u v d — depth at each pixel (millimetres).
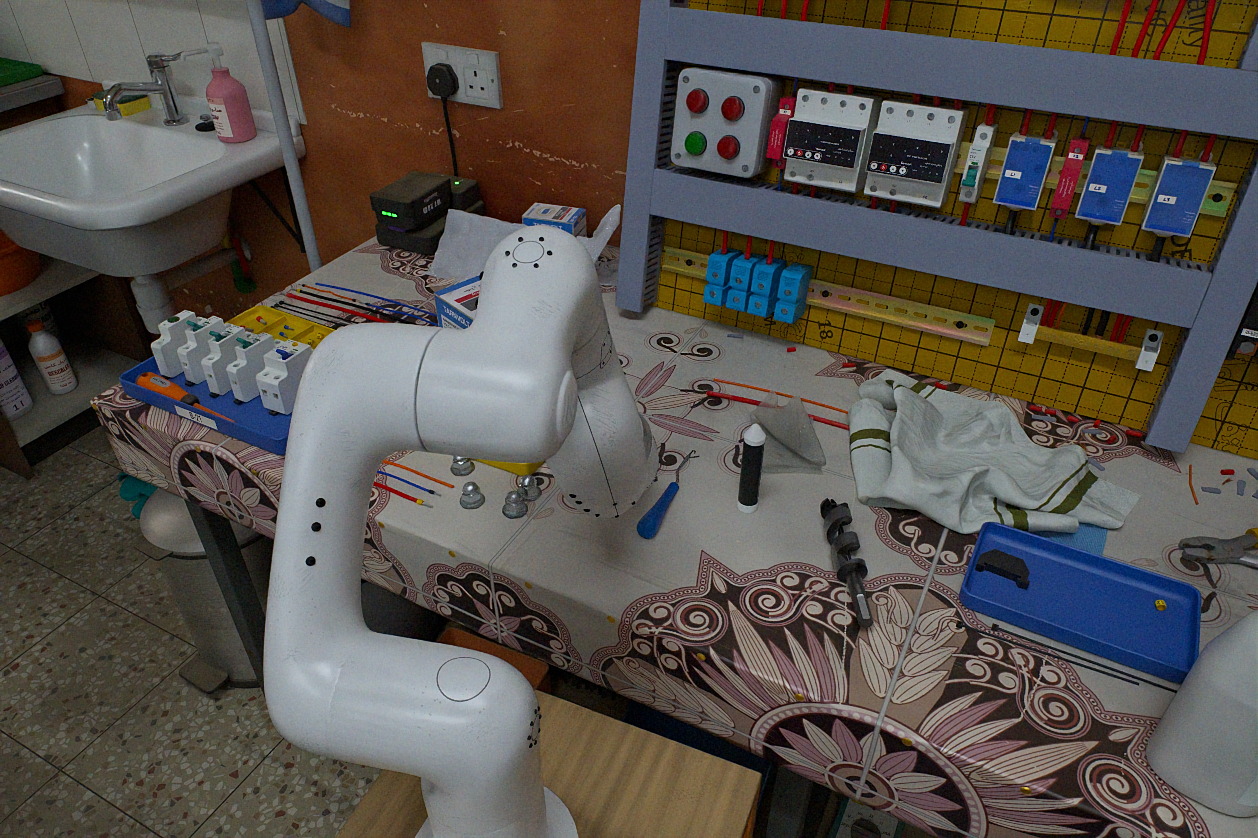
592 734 820
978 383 1136
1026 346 1092
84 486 2161
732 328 1266
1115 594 856
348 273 1409
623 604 855
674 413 1103
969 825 764
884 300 1150
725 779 784
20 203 1492
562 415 531
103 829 1466
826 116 1050
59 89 1948
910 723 748
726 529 937
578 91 1369
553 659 940
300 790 1520
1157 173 956
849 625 832
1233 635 627
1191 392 972
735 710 836
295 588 535
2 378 2140
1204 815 681
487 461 1017
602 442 652
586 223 1497
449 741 517
